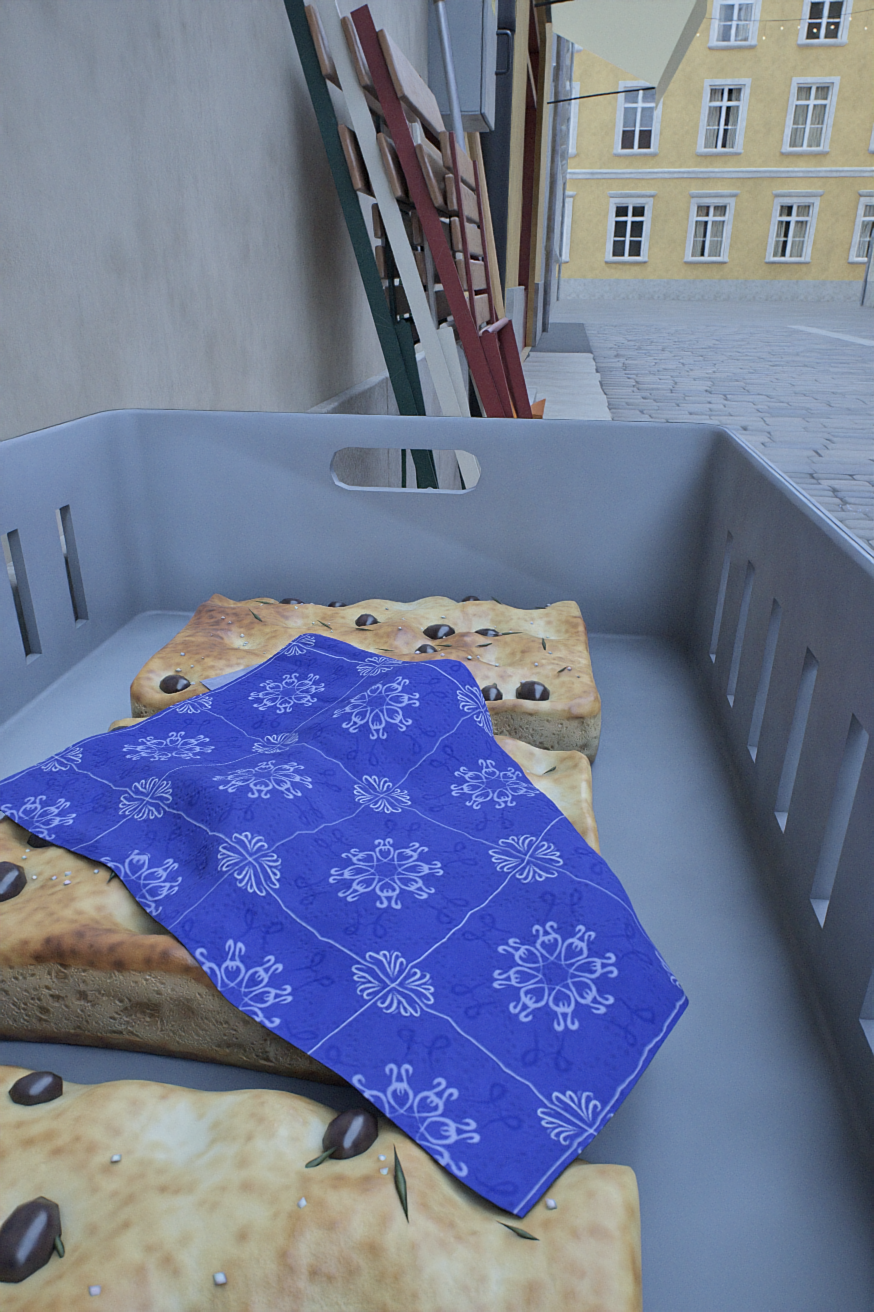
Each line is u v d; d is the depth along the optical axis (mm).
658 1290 209
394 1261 177
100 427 550
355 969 253
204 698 410
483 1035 235
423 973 253
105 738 373
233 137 863
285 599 557
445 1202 192
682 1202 229
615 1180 196
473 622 515
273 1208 186
